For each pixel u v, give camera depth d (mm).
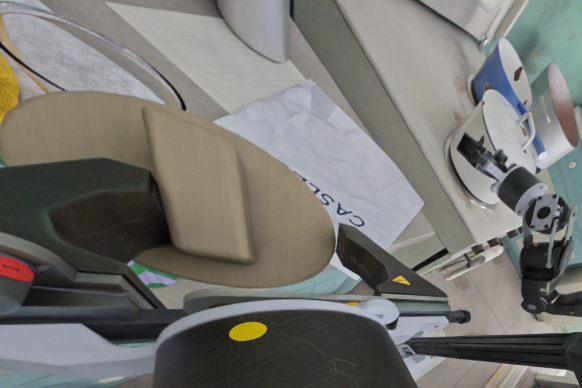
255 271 108
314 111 308
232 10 232
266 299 51
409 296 100
